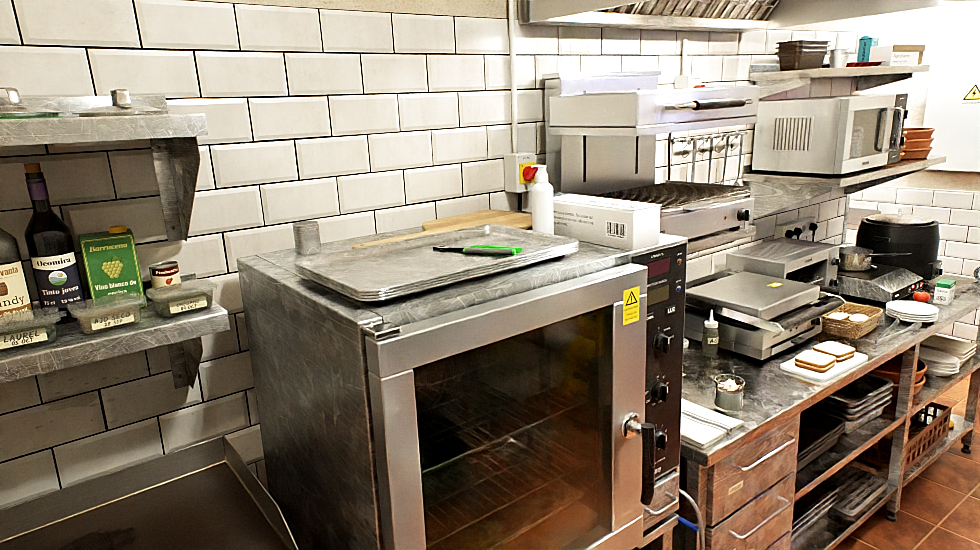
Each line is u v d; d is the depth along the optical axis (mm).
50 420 1397
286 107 1578
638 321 1361
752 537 1957
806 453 2218
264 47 1524
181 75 1428
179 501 1381
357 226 1749
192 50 1437
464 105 1891
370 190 1754
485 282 1209
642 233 1407
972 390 3160
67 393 1407
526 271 1274
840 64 2730
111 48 1347
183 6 1408
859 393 2637
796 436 2021
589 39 2147
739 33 2646
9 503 1382
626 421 1385
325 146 1654
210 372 1580
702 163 2650
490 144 1975
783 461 1996
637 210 1383
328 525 1318
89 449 1452
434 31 1788
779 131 2698
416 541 1095
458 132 1895
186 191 1371
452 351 1070
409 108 1782
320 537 1375
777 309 2274
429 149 1845
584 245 1474
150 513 1346
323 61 1613
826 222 3390
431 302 1102
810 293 2401
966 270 4082
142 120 1132
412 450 1056
